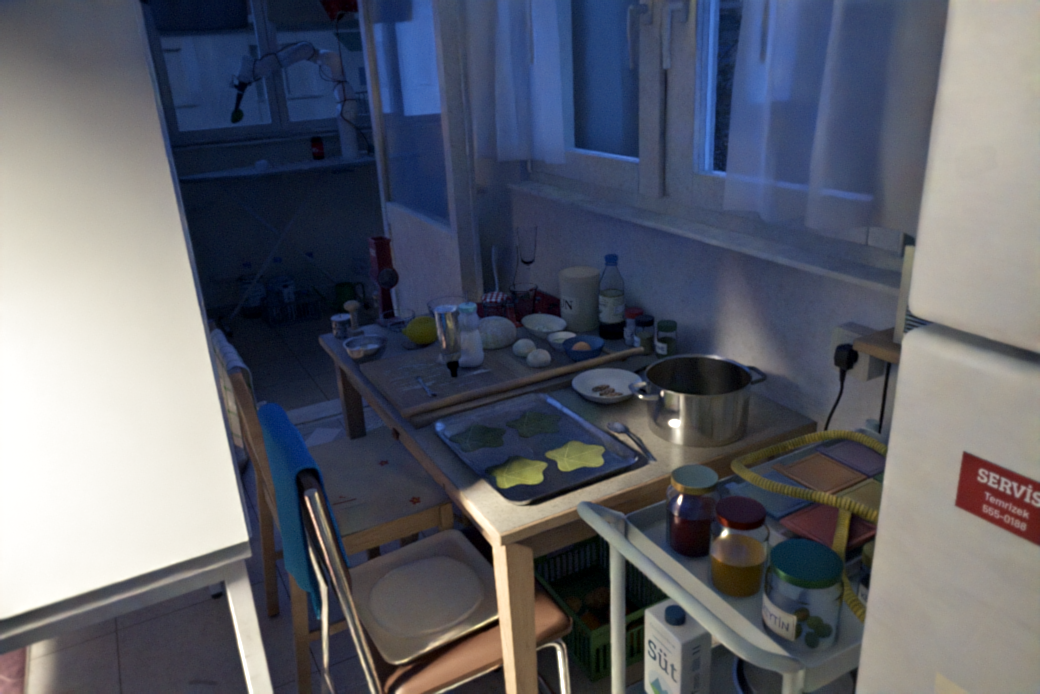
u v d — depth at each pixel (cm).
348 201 492.6
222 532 108.2
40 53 82.5
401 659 140.2
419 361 187.3
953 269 53.4
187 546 106.4
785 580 90.0
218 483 105.9
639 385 150.4
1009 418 52.2
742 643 81.2
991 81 48.5
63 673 203.8
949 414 56.0
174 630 216.7
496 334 190.0
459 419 159.1
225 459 105.3
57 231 88.0
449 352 172.5
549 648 202.8
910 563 62.0
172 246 94.3
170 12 374.8
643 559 94.5
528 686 141.4
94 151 87.5
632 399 165.8
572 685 190.8
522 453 145.7
